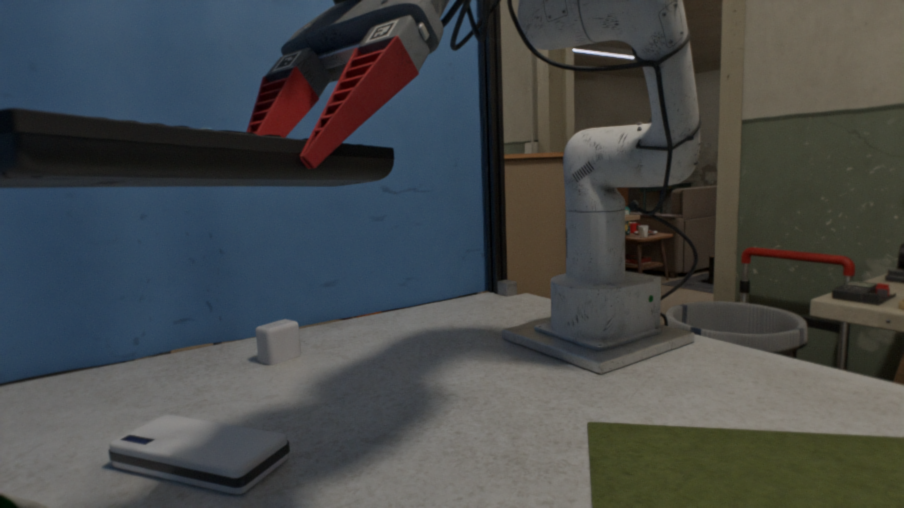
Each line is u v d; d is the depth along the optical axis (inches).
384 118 37.85
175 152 8.86
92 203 28.84
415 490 16.99
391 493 16.88
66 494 17.44
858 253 66.46
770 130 73.37
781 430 19.79
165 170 8.81
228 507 16.46
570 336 29.02
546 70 106.76
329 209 36.47
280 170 11.00
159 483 17.91
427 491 16.92
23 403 24.97
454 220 42.09
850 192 66.41
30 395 25.90
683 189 194.49
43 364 28.72
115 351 30.14
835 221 68.15
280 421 22.17
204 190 31.88
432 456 18.99
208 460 17.48
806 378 24.35
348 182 13.79
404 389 24.98
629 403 22.57
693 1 168.29
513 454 18.91
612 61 261.94
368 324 36.02
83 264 28.97
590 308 28.20
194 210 31.83
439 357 29.09
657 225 199.29
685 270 197.84
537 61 108.53
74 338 29.24
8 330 27.69
